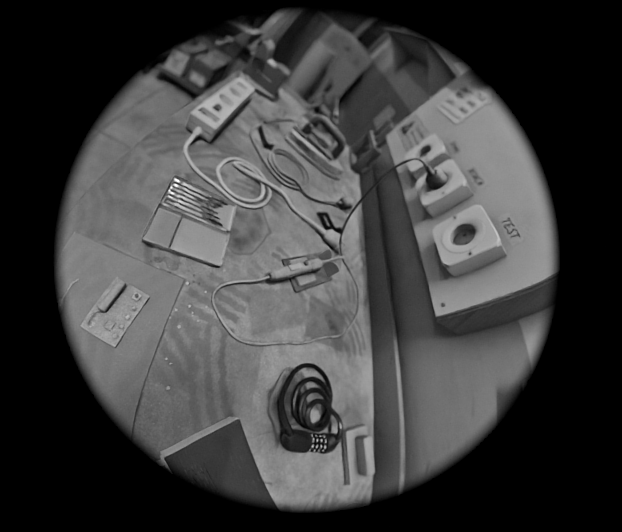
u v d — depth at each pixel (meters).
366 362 0.459
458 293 0.320
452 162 0.388
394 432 0.358
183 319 0.274
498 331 0.333
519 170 0.308
